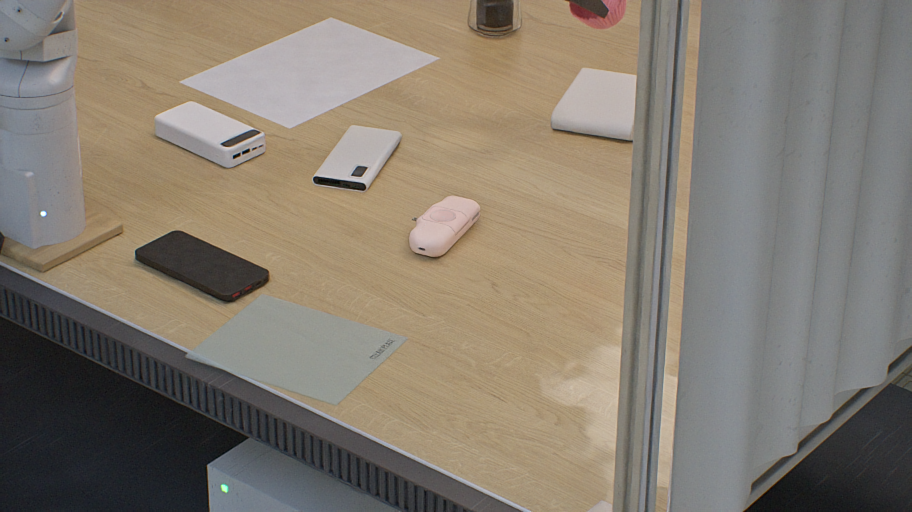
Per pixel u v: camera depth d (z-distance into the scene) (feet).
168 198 8.565
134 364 7.655
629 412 6.362
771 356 6.817
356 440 7.130
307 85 9.498
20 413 10.537
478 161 8.885
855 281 7.200
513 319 7.796
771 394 6.902
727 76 5.969
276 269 8.087
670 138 5.924
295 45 9.869
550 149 8.990
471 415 7.251
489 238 8.318
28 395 10.676
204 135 8.851
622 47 9.905
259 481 9.396
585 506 6.813
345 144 8.899
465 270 8.100
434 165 8.848
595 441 7.127
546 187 8.693
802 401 7.023
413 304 7.878
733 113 6.051
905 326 7.690
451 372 7.481
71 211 8.134
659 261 6.078
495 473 6.961
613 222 8.444
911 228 7.450
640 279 6.143
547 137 9.087
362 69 9.653
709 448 6.611
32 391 10.707
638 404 6.309
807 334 6.865
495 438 7.134
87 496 9.952
